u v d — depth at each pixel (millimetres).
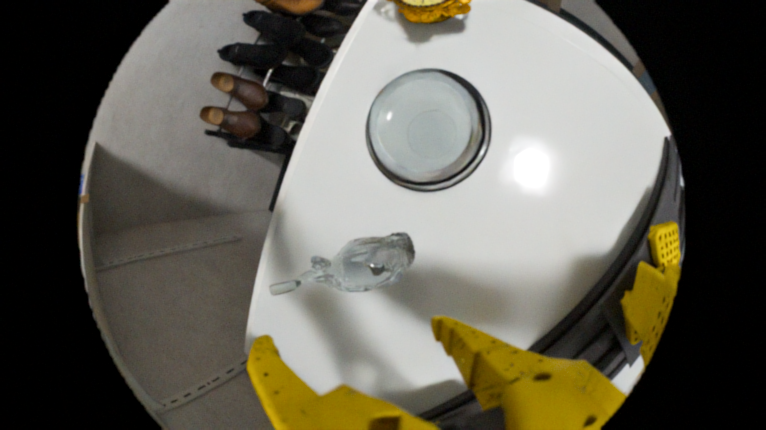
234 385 413
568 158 167
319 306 276
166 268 589
